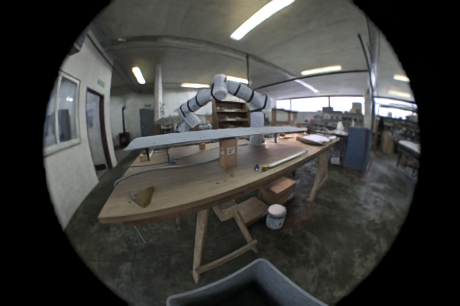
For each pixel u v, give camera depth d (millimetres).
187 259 620
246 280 332
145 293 232
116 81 3022
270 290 268
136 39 1431
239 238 861
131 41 1416
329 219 865
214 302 264
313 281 336
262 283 320
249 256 672
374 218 555
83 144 1074
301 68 3449
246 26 1580
